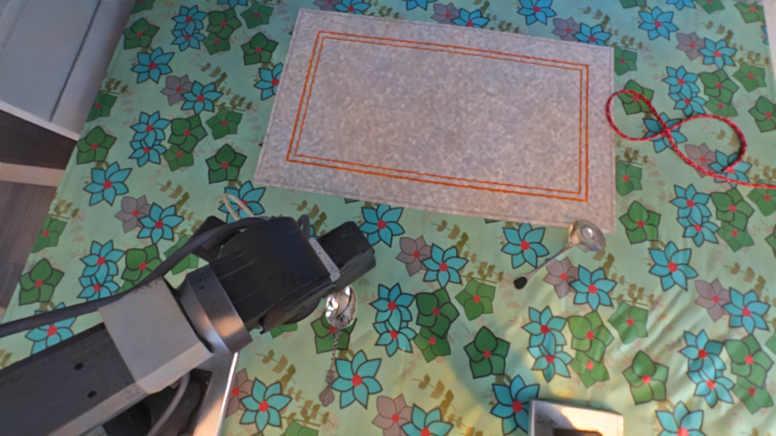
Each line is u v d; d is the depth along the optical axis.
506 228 0.493
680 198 0.505
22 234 1.345
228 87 0.552
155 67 0.562
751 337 0.456
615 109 0.543
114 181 0.511
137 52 0.569
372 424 0.429
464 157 0.517
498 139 0.525
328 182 0.507
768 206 0.502
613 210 0.496
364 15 0.584
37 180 1.145
